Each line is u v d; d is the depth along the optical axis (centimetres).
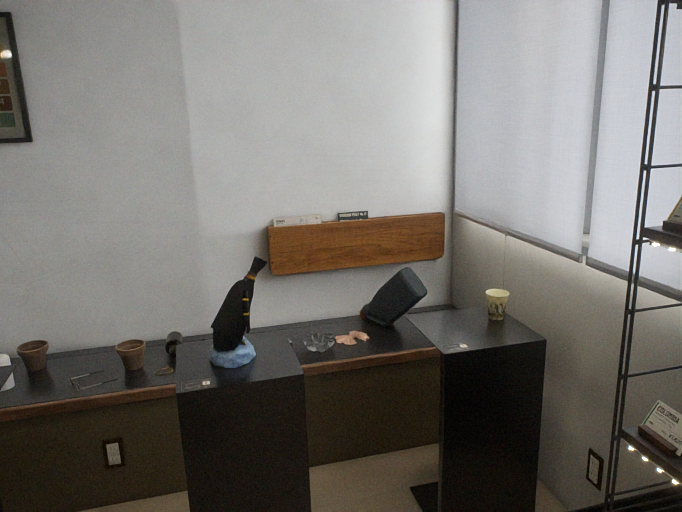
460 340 182.3
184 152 235.1
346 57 242.8
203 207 242.6
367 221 256.7
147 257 241.6
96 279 238.4
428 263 277.4
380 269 271.4
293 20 233.6
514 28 196.6
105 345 246.1
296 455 168.7
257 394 160.3
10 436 198.3
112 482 212.4
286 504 171.9
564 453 203.6
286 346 181.8
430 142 262.2
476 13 220.6
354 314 273.7
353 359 226.0
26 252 228.7
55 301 236.2
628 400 169.5
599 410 182.8
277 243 248.2
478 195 233.0
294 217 252.4
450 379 175.6
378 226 258.6
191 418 156.6
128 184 232.5
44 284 233.5
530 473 193.2
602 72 177.2
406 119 256.5
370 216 263.5
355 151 254.0
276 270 251.1
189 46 225.8
